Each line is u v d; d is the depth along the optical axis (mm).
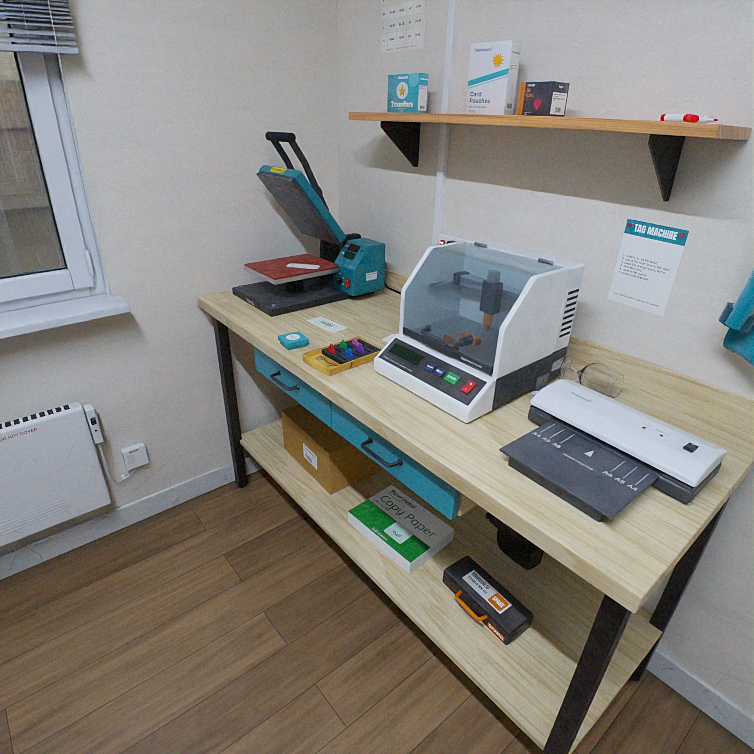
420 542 1567
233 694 1418
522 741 1323
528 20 1241
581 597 1452
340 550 1921
